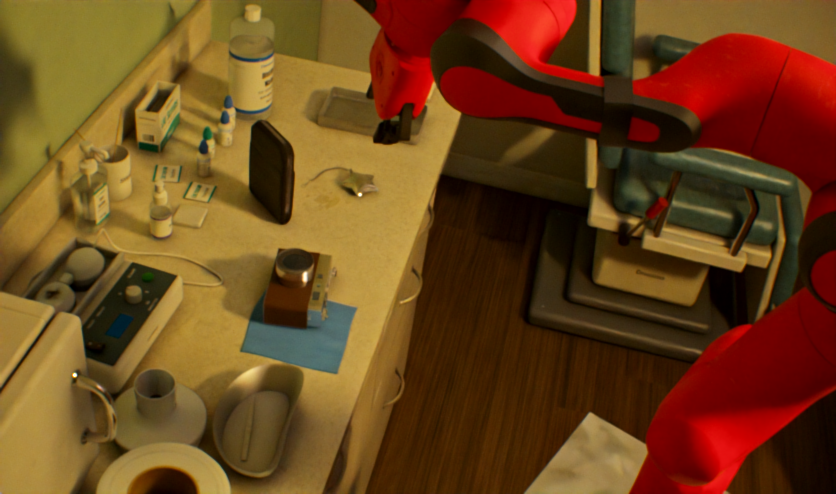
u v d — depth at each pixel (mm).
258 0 2456
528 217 3278
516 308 2923
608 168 2743
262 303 1507
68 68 1548
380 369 1890
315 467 1283
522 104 896
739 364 1049
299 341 1455
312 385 1393
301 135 1875
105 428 1286
